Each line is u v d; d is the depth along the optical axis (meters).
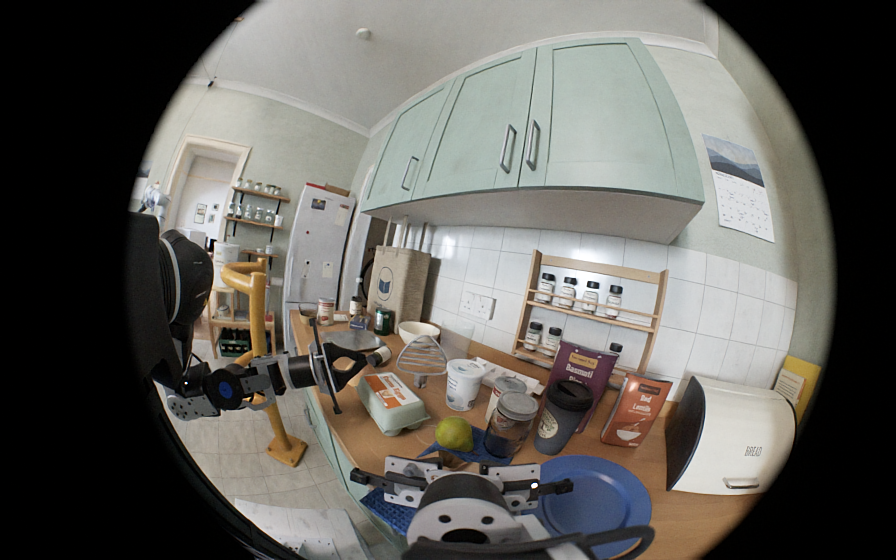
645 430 0.277
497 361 0.747
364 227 1.824
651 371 0.445
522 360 0.692
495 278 0.801
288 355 0.229
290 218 1.582
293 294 1.349
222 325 0.808
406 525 0.116
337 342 0.565
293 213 1.598
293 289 1.345
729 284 0.308
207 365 0.101
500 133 0.473
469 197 0.545
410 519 0.128
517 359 0.702
